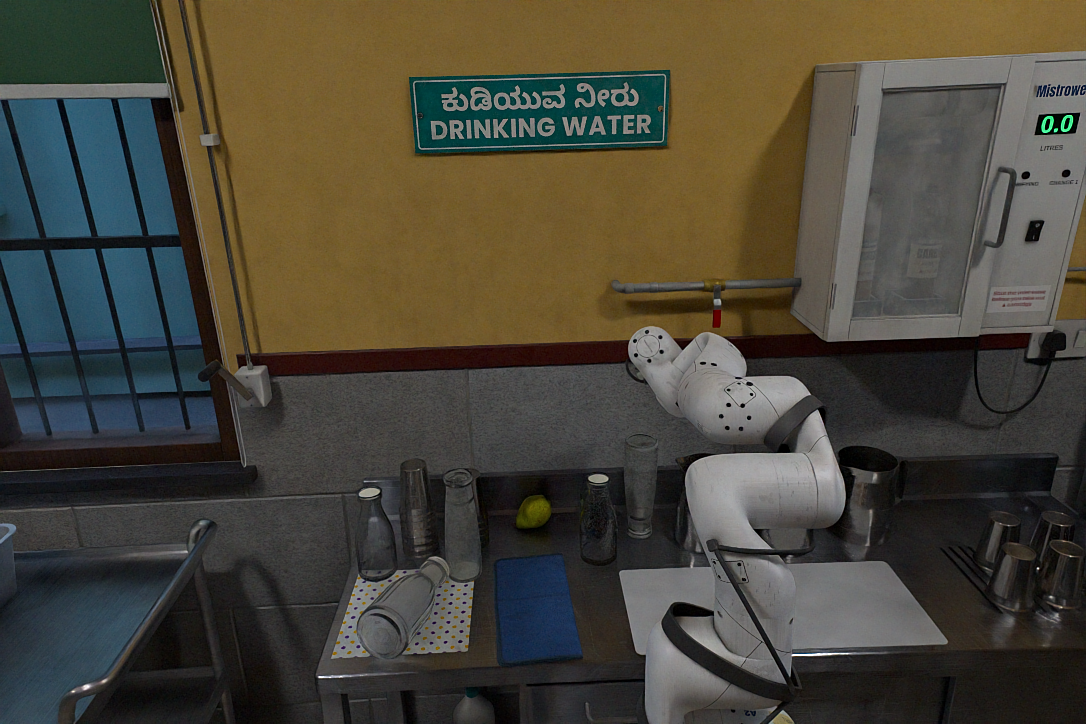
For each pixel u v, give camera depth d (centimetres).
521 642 131.5
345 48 138.8
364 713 193.9
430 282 154.9
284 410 163.4
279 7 136.1
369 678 126.5
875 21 140.4
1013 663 129.7
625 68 141.6
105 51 135.7
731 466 81.5
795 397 87.7
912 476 171.8
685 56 141.2
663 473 169.5
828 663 128.6
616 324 159.5
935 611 137.7
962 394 167.5
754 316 160.0
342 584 179.8
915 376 165.6
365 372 161.2
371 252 152.3
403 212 149.7
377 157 145.8
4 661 135.6
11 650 138.1
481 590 145.9
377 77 140.7
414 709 194.1
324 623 183.6
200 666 176.3
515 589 145.1
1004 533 145.6
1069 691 135.5
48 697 127.2
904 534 160.4
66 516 170.6
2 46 135.0
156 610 133.6
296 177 146.6
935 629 133.2
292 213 149.0
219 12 136.1
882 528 155.1
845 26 140.5
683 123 145.5
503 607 140.2
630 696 130.0
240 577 178.1
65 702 116.9
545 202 149.9
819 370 164.4
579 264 154.6
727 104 144.5
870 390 166.5
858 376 165.2
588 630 134.6
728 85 143.3
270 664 187.3
